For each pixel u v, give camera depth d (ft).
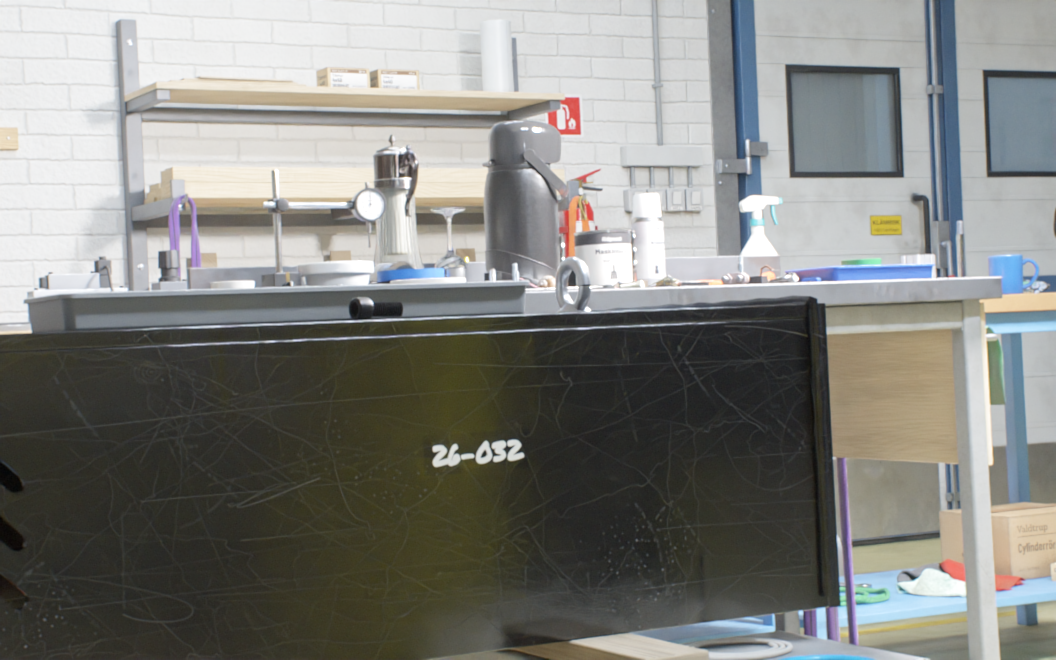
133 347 4.366
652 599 5.008
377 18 20.799
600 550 4.938
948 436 11.815
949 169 24.580
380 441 4.650
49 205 19.034
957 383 11.527
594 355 4.948
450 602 4.727
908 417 12.131
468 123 21.123
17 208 18.885
